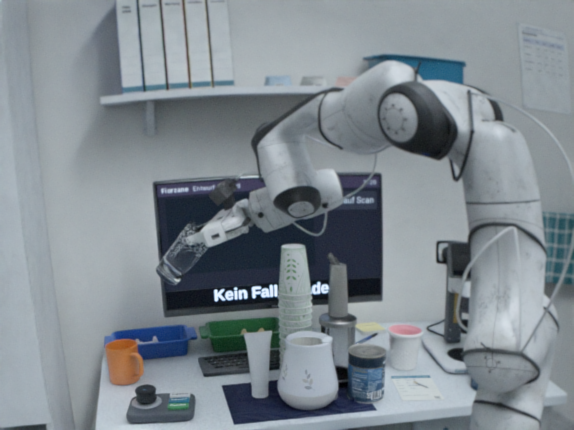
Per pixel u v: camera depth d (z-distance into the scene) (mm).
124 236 1828
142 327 1948
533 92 1680
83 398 2030
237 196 1473
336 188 1184
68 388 1995
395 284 1945
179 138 1718
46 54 1578
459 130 748
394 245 1891
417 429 1509
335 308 1506
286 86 1473
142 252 1852
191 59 1447
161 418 1459
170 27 1406
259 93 1480
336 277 1475
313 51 1625
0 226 1401
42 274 1658
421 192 1823
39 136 1681
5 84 1261
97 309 1914
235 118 1702
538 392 864
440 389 1525
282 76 1533
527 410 859
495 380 774
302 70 1649
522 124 1732
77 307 1906
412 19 1583
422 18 1581
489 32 1597
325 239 1531
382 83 833
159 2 1374
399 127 769
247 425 1429
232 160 1755
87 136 1694
